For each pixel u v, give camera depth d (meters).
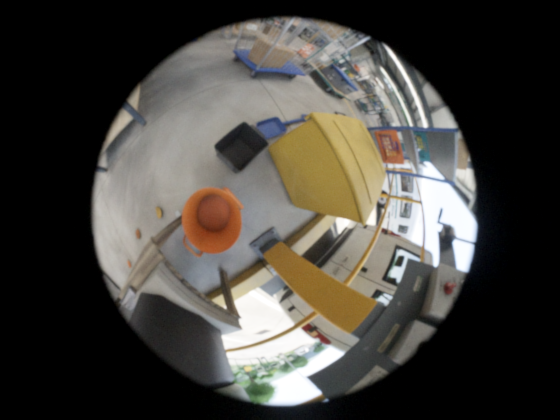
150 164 0.279
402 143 0.967
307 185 0.654
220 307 0.308
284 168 0.736
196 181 0.567
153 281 0.089
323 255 1.626
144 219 0.305
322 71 0.591
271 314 1.980
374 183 0.504
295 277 0.507
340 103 1.166
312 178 0.586
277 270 0.592
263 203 0.832
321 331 0.620
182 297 0.161
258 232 0.846
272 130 0.754
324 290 0.380
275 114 0.734
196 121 0.431
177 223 0.433
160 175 0.378
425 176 0.279
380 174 0.582
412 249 0.683
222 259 0.726
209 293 0.668
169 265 0.196
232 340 1.464
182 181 0.507
